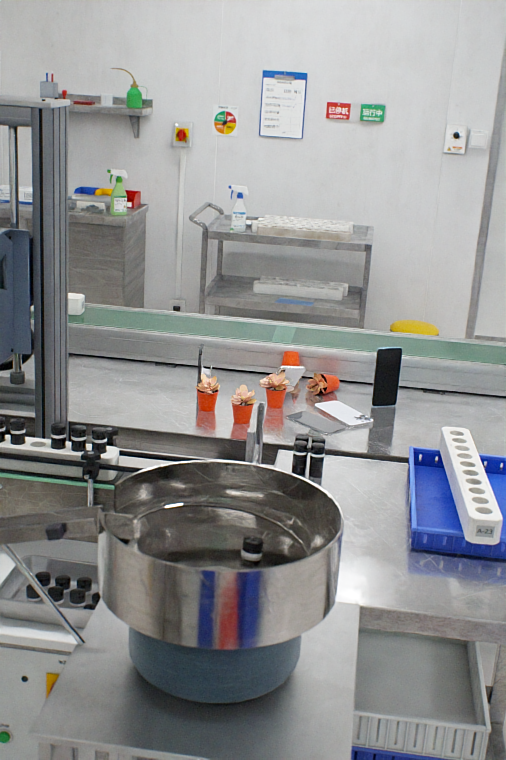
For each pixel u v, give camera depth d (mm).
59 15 5010
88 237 4845
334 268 5224
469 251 5099
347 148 5021
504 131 4953
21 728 1808
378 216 5107
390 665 2120
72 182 5272
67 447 1985
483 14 4739
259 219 4906
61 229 2136
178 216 5233
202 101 5047
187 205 5226
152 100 5071
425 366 2695
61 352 2223
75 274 4913
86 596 1869
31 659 1757
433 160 4982
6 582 1825
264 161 5099
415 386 2710
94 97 5101
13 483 1973
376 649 2173
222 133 5080
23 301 2113
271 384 2484
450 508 2002
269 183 5130
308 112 4992
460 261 5121
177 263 5314
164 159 5166
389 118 4947
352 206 5109
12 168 2073
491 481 2142
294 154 5067
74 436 1960
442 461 2189
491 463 2175
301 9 4844
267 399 2513
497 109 4860
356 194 5087
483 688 1934
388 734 1858
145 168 5195
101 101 5102
